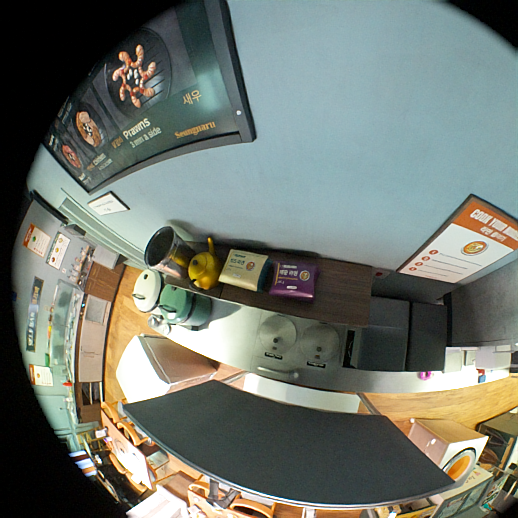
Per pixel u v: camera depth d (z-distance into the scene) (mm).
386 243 495
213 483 439
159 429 294
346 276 642
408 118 163
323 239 546
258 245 664
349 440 589
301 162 288
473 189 226
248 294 622
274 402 937
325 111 185
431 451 891
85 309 1294
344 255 623
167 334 1095
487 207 234
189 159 278
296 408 906
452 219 308
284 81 142
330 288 627
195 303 971
